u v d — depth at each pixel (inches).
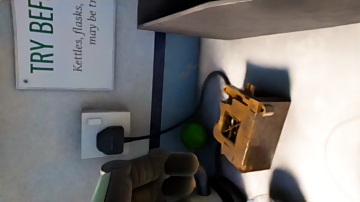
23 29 15.34
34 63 15.82
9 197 16.69
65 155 17.67
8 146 16.17
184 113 21.24
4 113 15.81
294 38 11.61
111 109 18.16
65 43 16.38
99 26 17.10
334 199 9.87
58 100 16.96
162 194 5.69
